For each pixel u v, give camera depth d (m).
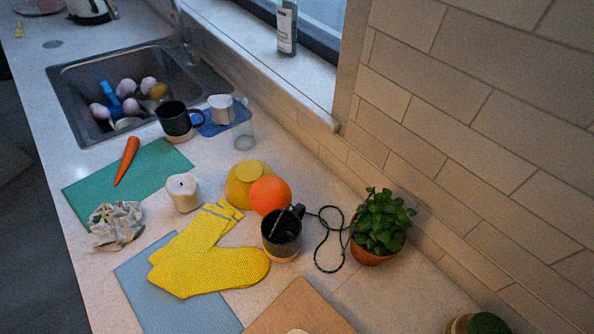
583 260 0.360
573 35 0.270
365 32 0.465
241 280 0.556
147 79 1.117
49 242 1.532
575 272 0.375
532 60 0.302
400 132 0.500
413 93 0.439
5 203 1.677
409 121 0.472
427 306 0.547
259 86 0.863
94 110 1.038
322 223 0.651
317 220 0.663
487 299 0.526
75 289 1.382
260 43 0.865
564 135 0.312
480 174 0.414
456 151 0.428
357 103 0.552
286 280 0.569
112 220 0.627
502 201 0.407
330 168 0.760
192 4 1.039
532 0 0.281
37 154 1.932
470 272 0.527
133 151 0.750
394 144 0.526
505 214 0.413
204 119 0.801
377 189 0.636
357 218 0.480
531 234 0.396
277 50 0.840
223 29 0.917
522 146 0.350
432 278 0.583
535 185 0.360
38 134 0.805
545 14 0.278
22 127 2.094
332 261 0.599
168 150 0.783
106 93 1.070
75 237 0.609
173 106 0.794
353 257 0.607
